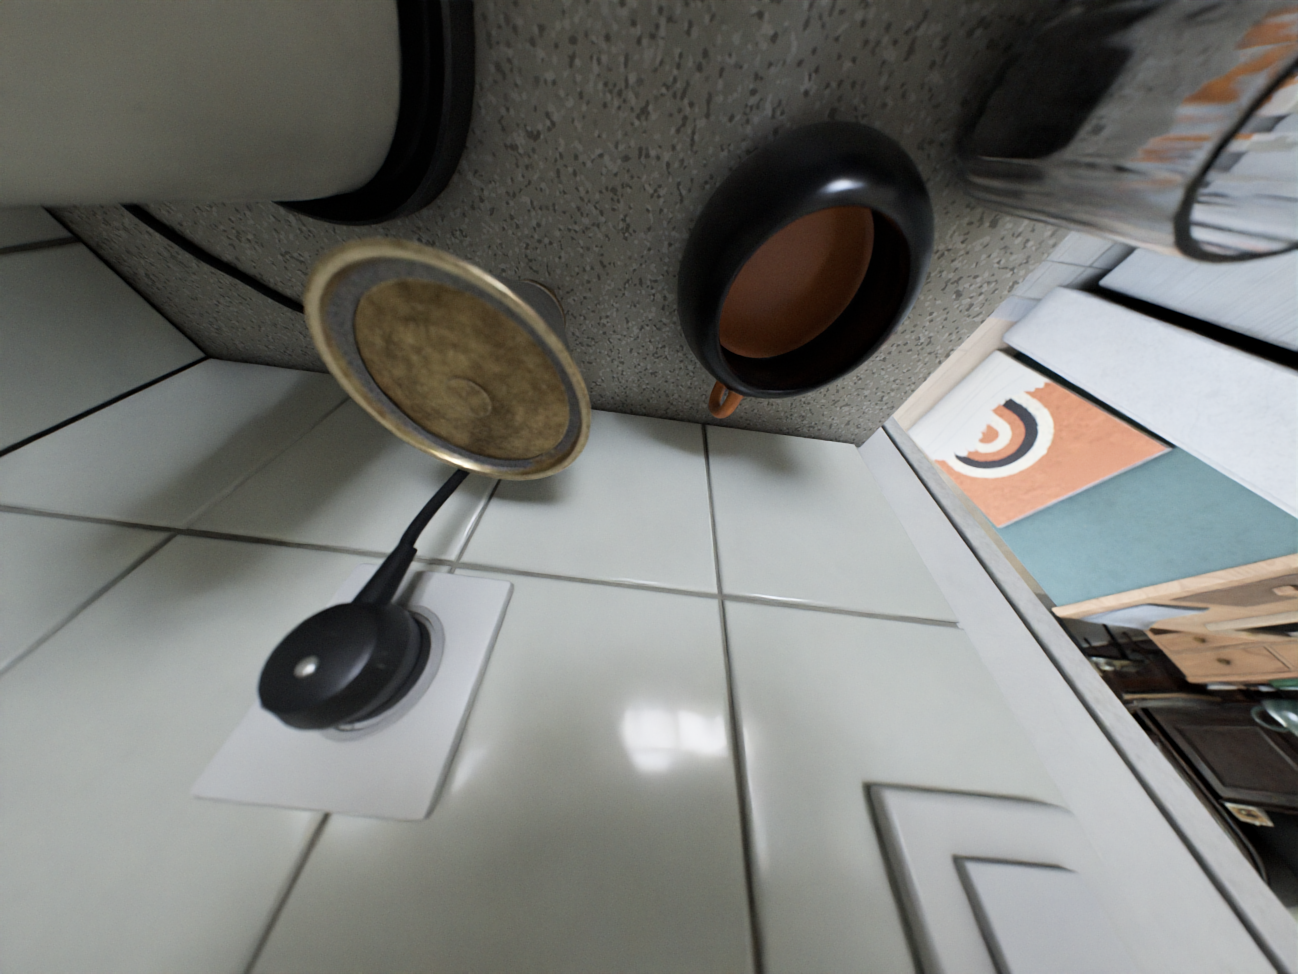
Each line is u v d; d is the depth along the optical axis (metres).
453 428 0.128
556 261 0.174
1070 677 0.156
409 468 0.192
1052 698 0.150
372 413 0.120
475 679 0.118
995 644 0.165
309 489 0.175
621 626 0.144
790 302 0.171
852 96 0.121
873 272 0.152
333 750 0.100
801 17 0.108
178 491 0.165
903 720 0.131
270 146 0.089
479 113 0.132
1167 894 0.110
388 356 0.103
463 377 0.105
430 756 0.102
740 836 0.104
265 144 0.087
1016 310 0.931
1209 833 0.121
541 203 0.154
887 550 0.189
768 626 0.151
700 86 0.122
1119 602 0.752
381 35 0.094
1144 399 0.696
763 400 0.236
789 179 0.104
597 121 0.131
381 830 0.096
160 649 0.120
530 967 0.083
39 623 0.121
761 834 0.104
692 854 0.100
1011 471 0.980
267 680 0.085
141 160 0.072
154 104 0.066
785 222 0.105
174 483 0.168
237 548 0.149
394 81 0.105
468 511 0.176
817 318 0.176
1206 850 0.117
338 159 0.108
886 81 0.117
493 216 0.160
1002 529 1.010
